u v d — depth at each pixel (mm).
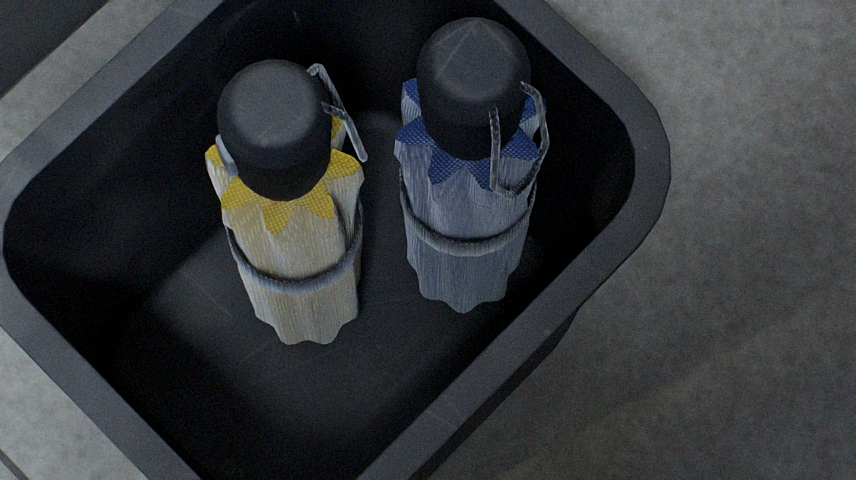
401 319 994
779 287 1003
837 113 1029
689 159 1022
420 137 821
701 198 1016
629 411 986
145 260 966
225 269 1002
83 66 1038
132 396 983
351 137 785
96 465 979
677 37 1041
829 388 989
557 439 982
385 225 1008
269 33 898
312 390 984
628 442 981
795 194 1017
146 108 856
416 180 847
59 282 895
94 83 831
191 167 933
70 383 796
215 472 973
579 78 832
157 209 936
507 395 976
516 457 980
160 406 982
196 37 846
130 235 933
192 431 979
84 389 795
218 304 997
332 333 970
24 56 1023
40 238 858
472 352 989
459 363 988
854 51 1038
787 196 1017
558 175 923
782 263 1007
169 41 836
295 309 931
